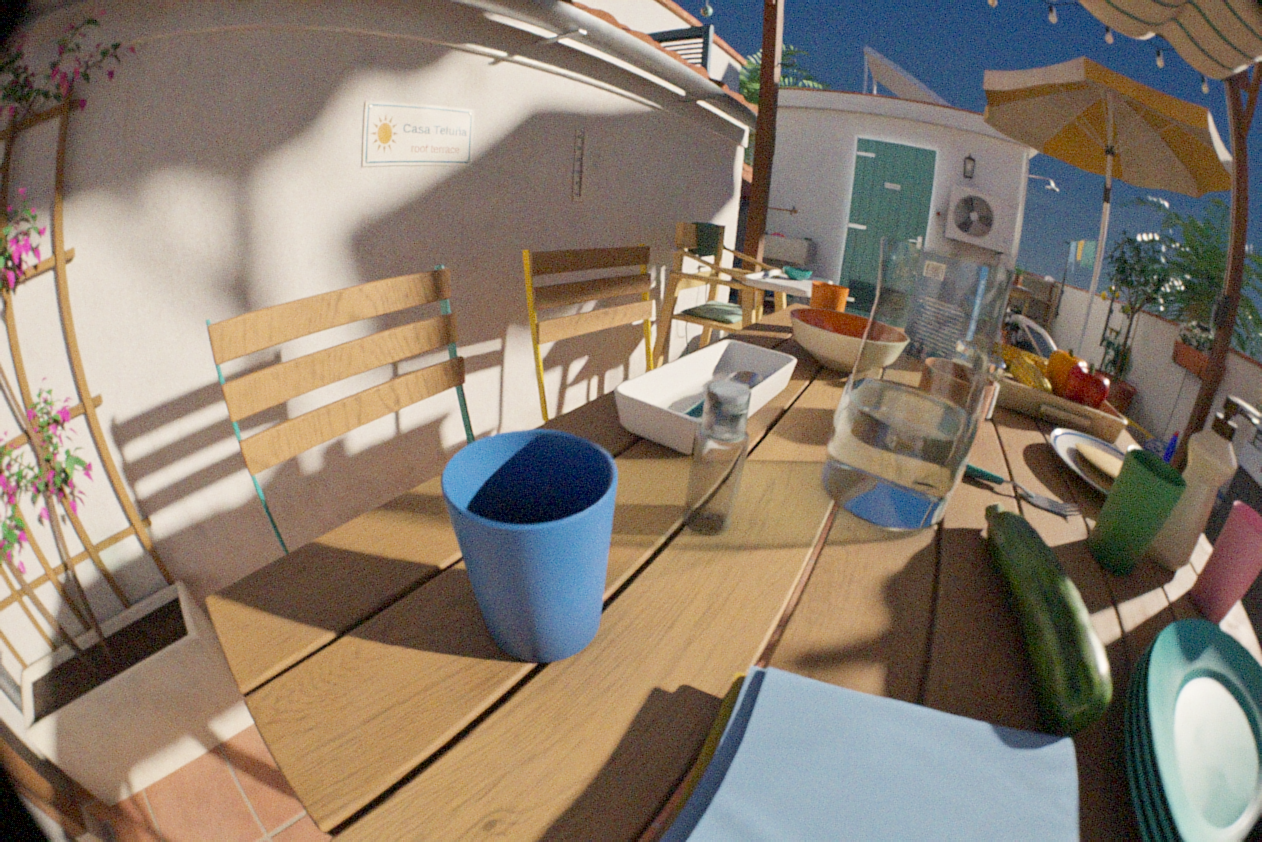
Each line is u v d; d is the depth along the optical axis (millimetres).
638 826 120
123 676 299
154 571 506
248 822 346
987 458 403
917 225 3806
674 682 187
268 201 604
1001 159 3045
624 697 178
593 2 2305
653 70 1206
